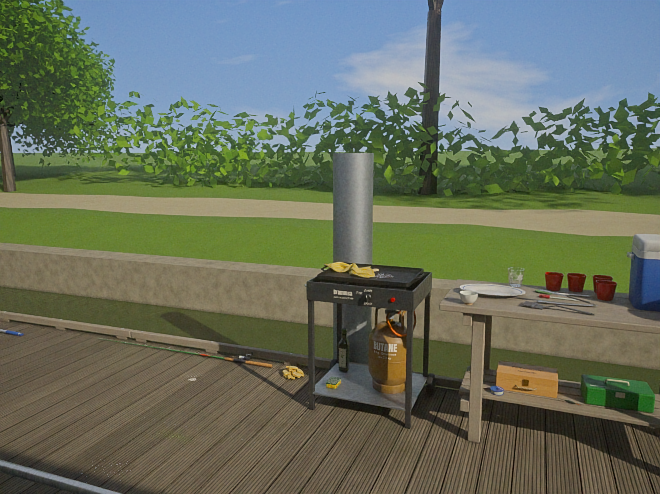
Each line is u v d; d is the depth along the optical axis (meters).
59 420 3.009
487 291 2.876
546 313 2.496
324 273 3.099
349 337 3.634
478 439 2.744
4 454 2.680
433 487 2.384
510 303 2.664
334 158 3.509
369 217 3.540
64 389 3.404
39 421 3.001
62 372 3.670
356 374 3.328
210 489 2.376
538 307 2.577
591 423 2.956
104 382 3.500
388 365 3.001
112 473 2.505
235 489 2.374
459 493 2.344
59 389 3.405
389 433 2.840
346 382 3.212
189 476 2.473
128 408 3.138
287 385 3.432
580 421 2.977
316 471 2.503
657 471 2.522
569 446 2.724
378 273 3.125
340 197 3.496
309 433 2.841
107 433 2.861
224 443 2.749
